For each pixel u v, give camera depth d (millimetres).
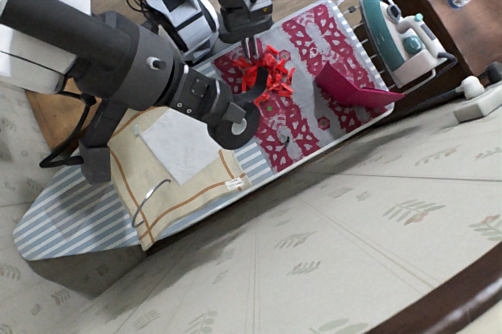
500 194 217
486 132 389
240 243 600
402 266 209
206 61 714
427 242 219
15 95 1076
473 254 172
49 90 233
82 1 221
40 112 1127
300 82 711
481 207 218
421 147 538
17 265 721
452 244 196
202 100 327
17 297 664
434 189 312
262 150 705
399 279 195
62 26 188
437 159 409
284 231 501
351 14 1596
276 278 320
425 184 343
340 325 183
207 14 916
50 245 697
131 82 266
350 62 713
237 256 509
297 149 705
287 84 705
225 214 1447
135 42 257
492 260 131
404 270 202
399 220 289
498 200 211
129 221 700
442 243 205
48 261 842
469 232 197
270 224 622
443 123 634
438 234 221
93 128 288
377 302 185
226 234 815
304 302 238
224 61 713
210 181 703
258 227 662
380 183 462
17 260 730
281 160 704
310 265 305
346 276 242
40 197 702
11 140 942
